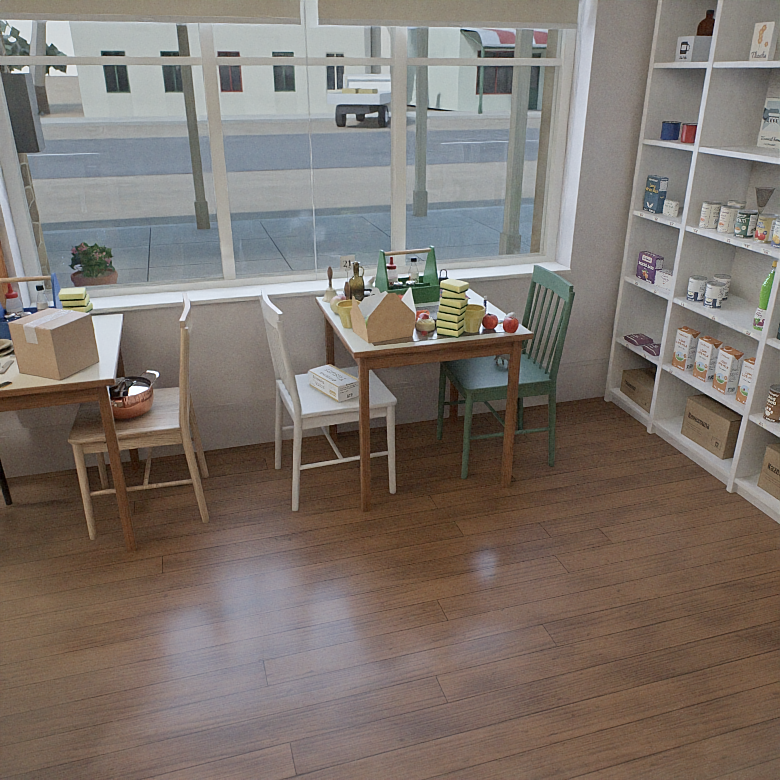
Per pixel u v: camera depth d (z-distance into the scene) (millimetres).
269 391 3482
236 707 2088
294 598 2519
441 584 2588
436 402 3775
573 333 3861
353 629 2379
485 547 2788
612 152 3505
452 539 2836
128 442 2722
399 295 3133
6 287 2935
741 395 3079
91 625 2397
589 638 2341
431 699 2114
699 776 1883
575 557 2731
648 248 3690
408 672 2209
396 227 3506
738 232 2966
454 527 2911
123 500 2669
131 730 2015
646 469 3333
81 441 2656
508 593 2543
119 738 1991
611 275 3785
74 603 2497
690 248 3279
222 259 3325
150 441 2742
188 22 2850
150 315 3171
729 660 2253
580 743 1975
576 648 2300
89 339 2519
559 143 3576
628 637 2345
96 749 1959
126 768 1906
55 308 2798
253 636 2350
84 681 2177
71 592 2549
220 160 3151
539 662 2246
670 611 2458
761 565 2686
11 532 2881
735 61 2834
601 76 3335
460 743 1976
